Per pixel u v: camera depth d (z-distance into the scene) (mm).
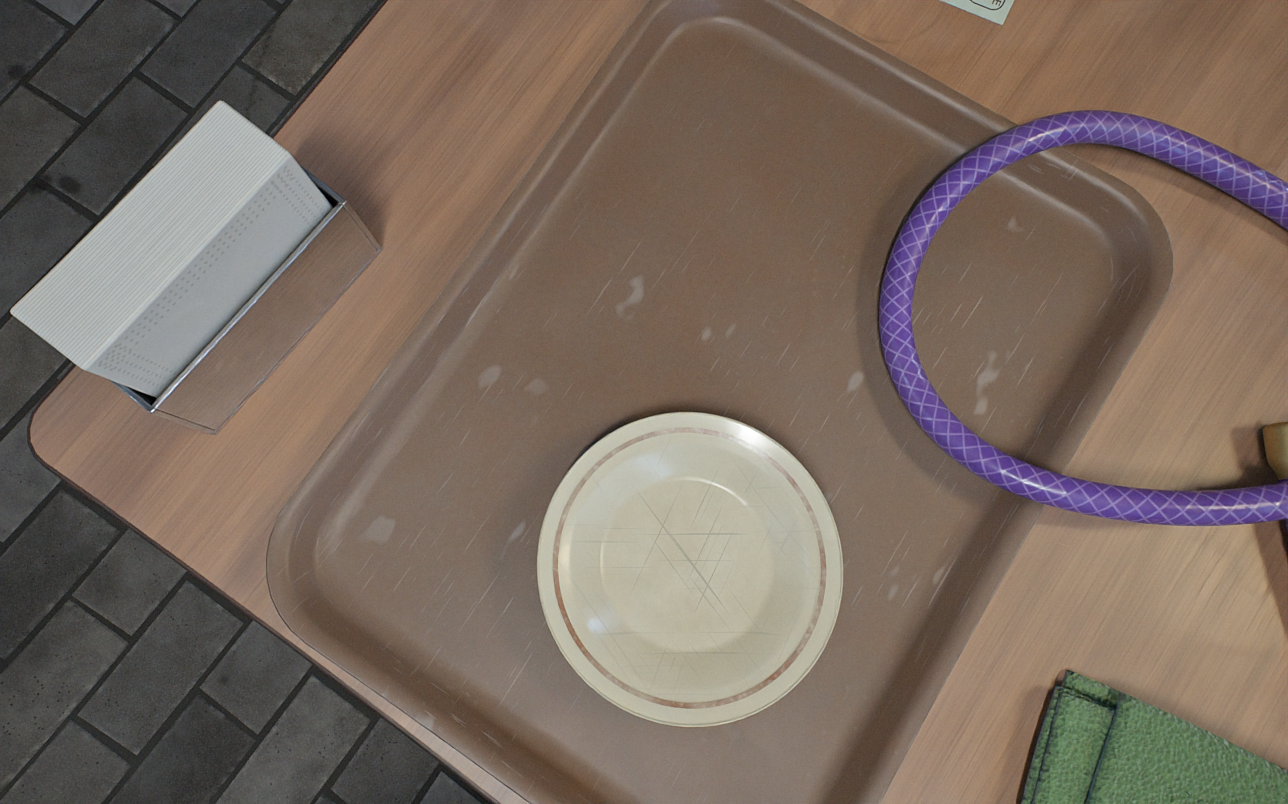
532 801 435
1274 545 482
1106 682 468
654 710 435
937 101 510
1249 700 467
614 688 437
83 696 1208
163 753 1192
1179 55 535
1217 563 480
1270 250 513
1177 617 474
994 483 460
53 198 1339
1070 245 510
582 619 447
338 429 493
